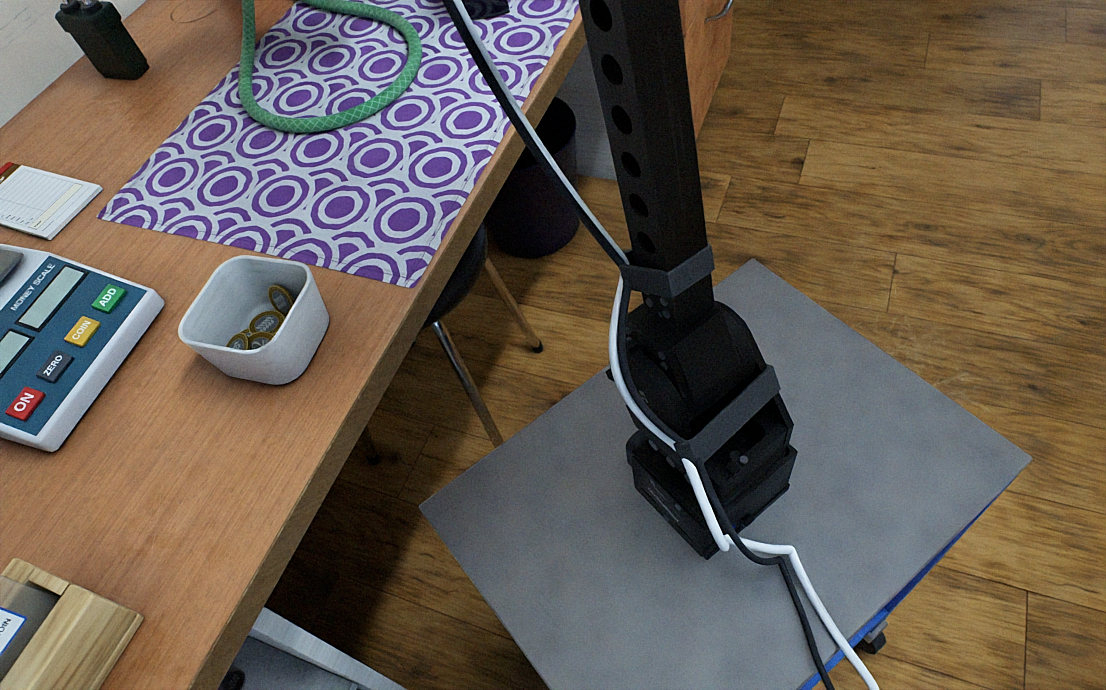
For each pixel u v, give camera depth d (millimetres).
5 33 811
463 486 643
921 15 1946
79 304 567
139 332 577
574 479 632
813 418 632
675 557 580
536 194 1462
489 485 640
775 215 1605
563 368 1453
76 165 743
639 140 356
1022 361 1314
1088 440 1212
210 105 768
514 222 1532
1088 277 1396
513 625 567
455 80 726
